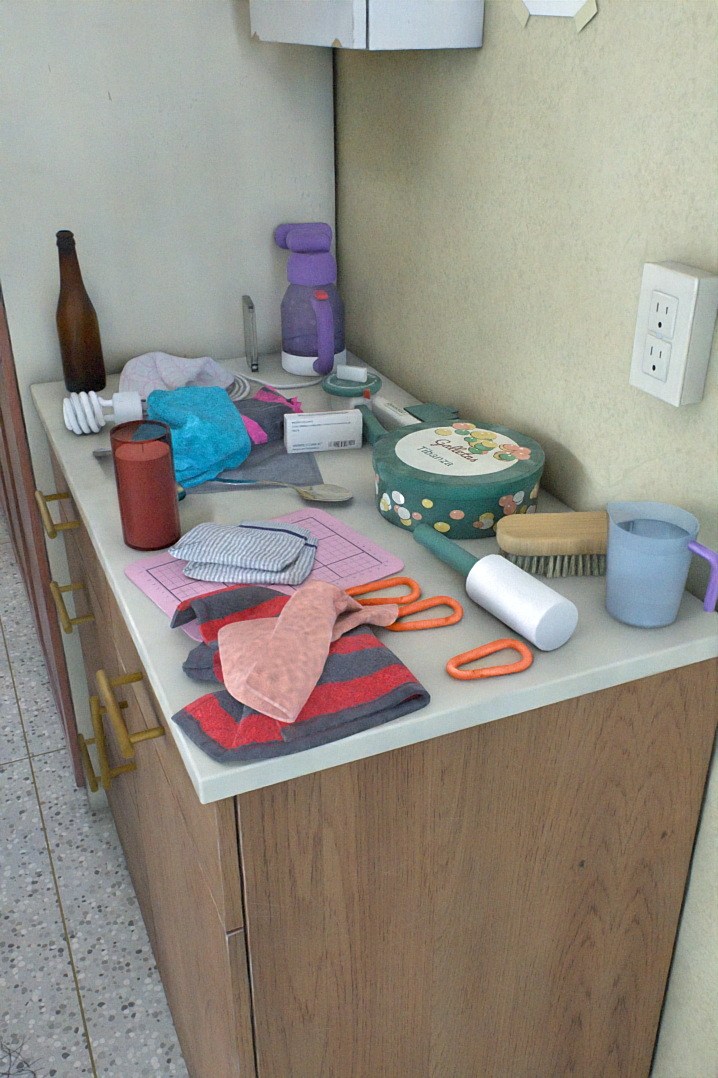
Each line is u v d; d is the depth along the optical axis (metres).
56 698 2.059
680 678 0.926
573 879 0.994
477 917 0.959
